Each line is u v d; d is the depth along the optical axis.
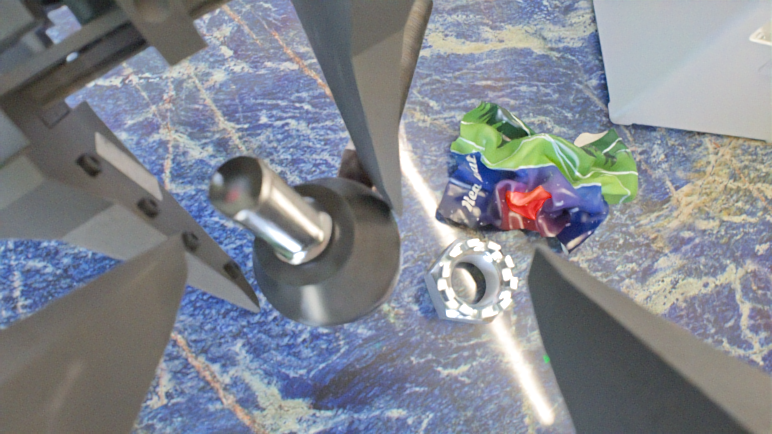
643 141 0.327
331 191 0.136
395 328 0.265
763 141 0.345
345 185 0.151
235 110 0.291
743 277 0.306
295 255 0.124
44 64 0.084
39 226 0.090
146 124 0.281
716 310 0.295
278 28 0.313
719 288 0.300
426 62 0.321
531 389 0.264
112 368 0.068
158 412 0.235
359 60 0.111
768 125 0.316
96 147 0.112
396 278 0.159
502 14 0.343
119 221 0.103
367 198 0.149
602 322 0.073
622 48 0.313
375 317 0.265
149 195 0.122
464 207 0.285
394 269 0.146
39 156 0.082
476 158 0.303
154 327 0.080
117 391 0.070
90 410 0.063
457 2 0.341
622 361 0.068
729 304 0.298
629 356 0.067
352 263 0.135
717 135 0.339
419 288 0.273
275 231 0.106
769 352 0.292
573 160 0.277
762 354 0.290
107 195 0.098
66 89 0.097
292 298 0.139
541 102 0.324
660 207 0.312
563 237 0.284
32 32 0.089
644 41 0.288
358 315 0.143
